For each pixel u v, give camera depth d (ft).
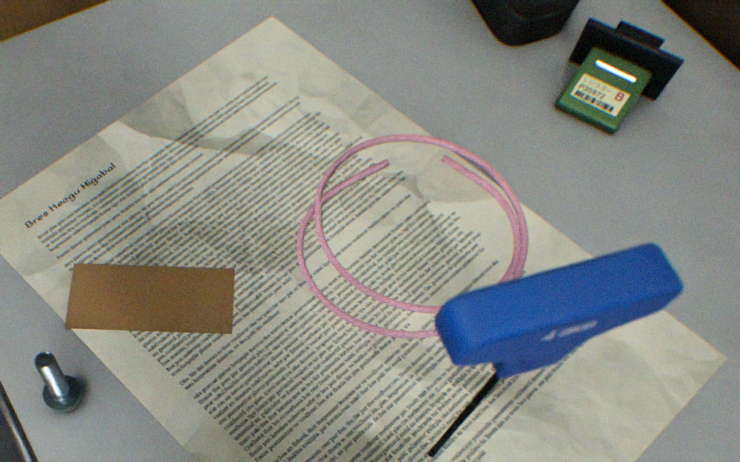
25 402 1.296
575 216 1.451
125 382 1.309
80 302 1.373
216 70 1.611
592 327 0.779
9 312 1.369
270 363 1.323
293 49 1.636
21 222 1.450
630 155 1.512
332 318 1.360
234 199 1.470
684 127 1.542
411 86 1.591
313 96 1.579
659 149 1.518
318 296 1.365
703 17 1.662
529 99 1.575
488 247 1.422
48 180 1.491
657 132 1.536
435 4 1.692
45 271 1.404
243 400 1.294
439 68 1.612
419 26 1.664
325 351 1.332
